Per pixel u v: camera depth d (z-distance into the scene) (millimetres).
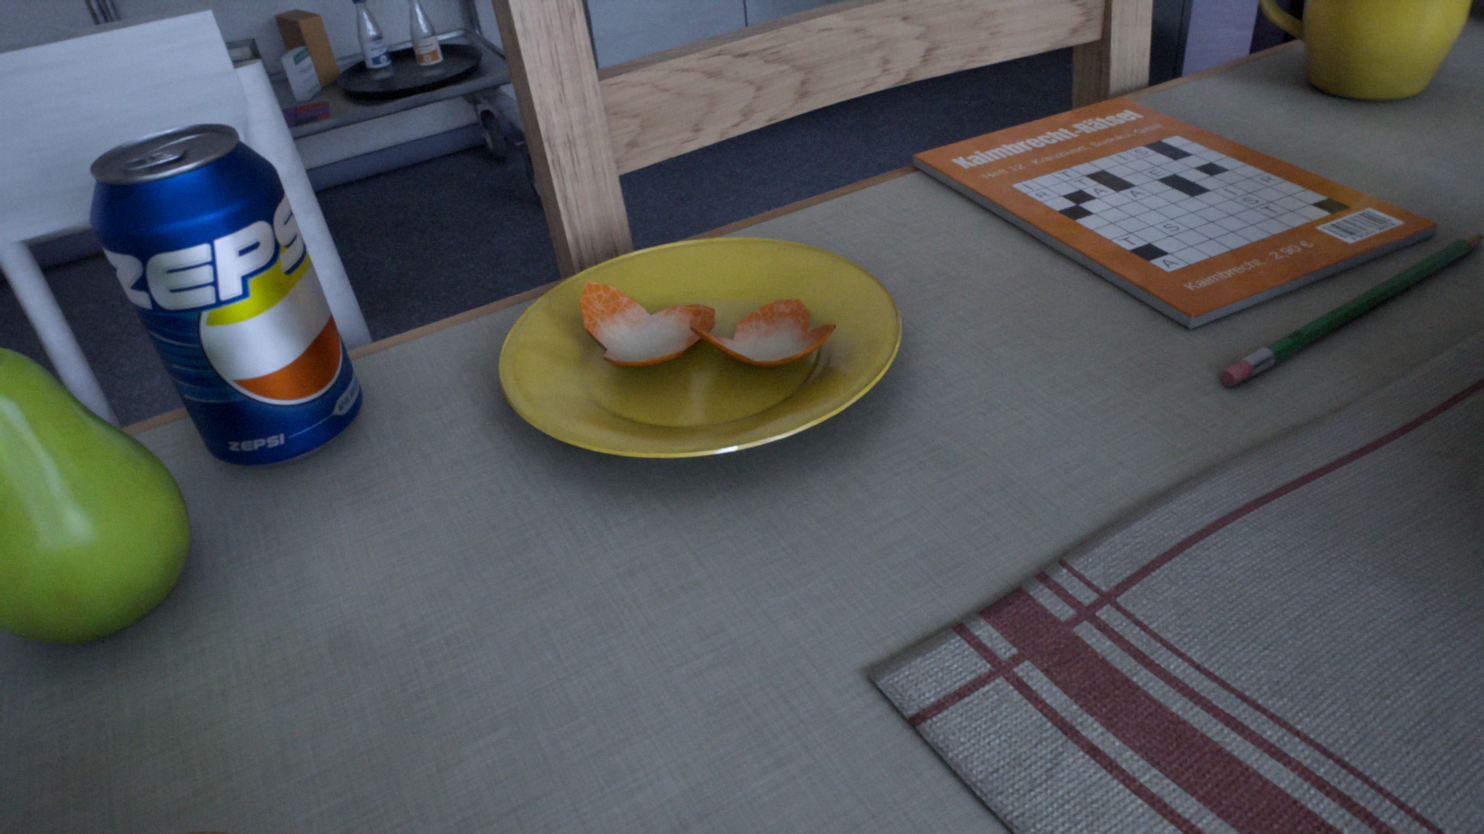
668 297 462
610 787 268
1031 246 483
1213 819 243
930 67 606
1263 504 327
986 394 392
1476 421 350
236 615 332
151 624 332
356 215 2457
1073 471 352
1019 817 248
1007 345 418
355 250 2298
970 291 455
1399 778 247
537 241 2244
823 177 2378
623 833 257
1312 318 413
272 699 302
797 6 2518
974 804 254
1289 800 245
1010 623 297
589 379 417
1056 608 300
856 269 445
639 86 514
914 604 310
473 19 2532
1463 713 259
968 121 2576
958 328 431
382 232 2362
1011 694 277
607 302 432
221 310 347
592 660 304
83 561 298
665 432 375
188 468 401
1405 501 322
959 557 324
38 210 443
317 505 375
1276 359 386
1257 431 360
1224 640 285
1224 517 324
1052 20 620
